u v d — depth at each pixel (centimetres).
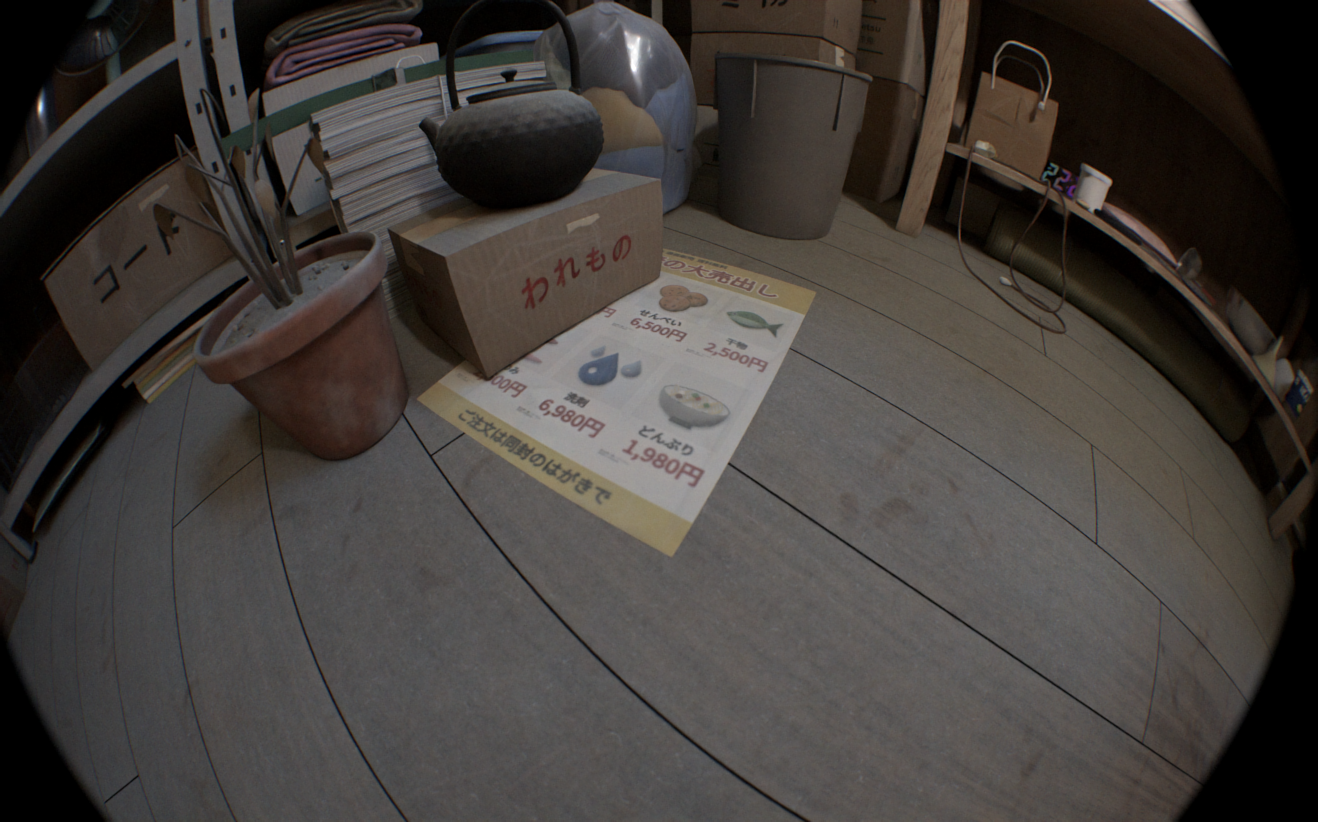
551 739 14.9
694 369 33.5
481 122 23.5
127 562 15.5
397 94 27.7
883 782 11.7
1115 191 42.1
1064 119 43.9
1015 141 43.4
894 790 11.2
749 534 23.0
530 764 13.8
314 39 31.2
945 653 16.1
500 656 17.9
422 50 45.7
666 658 18.0
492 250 26.9
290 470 25.9
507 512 24.3
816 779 12.7
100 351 21.9
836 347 35.9
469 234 26.8
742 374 33.1
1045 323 42.3
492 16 71.1
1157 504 18.2
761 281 44.6
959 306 43.2
